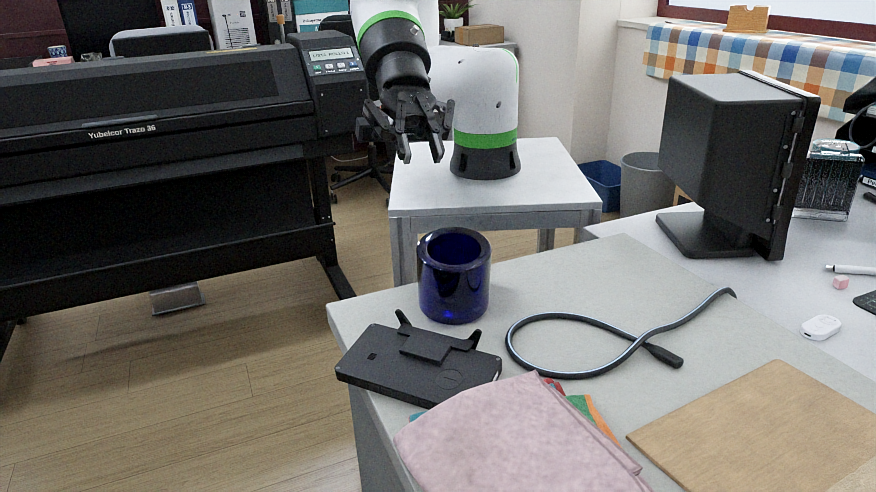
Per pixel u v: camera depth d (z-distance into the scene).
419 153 1.393
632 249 0.853
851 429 0.521
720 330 0.668
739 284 0.851
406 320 0.651
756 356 0.624
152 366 2.016
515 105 1.191
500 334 0.676
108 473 1.597
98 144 1.698
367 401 0.605
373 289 2.431
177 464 1.619
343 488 1.529
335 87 1.889
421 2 1.195
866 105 1.201
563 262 0.825
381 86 0.831
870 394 0.566
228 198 2.116
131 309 2.352
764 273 0.877
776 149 0.819
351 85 1.906
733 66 2.420
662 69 2.786
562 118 3.264
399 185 1.207
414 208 1.098
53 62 2.908
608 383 0.594
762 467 0.487
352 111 1.941
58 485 1.564
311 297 2.390
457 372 0.588
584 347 0.649
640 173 2.704
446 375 0.586
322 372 1.959
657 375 0.603
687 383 0.590
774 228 0.870
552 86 3.290
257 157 1.918
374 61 0.851
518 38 3.516
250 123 1.849
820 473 0.479
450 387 0.572
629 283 0.768
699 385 0.587
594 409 0.543
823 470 0.482
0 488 1.559
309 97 1.889
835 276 0.832
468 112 1.174
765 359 0.619
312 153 1.988
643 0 3.050
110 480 1.575
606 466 0.470
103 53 2.998
